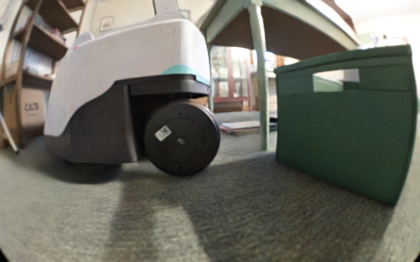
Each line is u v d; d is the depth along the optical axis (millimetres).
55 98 298
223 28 767
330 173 243
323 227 139
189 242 156
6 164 176
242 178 338
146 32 290
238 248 142
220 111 2842
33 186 174
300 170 325
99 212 188
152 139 324
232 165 420
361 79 172
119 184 301
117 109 287
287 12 544
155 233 168
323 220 153
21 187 138
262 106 511
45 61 880
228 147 602
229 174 365
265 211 211
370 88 157
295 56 1227
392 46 93
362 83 171
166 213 218
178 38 292
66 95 278
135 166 418
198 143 343
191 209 232
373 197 136
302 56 1202
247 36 874
